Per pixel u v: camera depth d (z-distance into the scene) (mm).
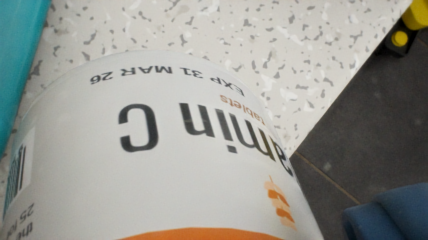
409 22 1052
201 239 67
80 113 89
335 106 1138
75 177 78
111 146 81
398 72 1183
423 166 1170
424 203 59
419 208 58
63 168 81
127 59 98
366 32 197
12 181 91
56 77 169
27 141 94
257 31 187
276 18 189
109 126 85
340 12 195
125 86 92
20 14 153
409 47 1083
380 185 1141
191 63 100
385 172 1147
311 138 1116
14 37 151
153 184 74
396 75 1181
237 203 74
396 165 1155
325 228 1101
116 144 81
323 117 1128
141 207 71
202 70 99
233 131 87
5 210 89
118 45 175
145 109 87
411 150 1168
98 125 85
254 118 96
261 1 189
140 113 86
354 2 197
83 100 92
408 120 1175
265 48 187
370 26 198
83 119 88
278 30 189
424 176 1168
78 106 91
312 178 1107
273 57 187
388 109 1166
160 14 179
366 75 1164
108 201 73
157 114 86
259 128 94
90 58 172
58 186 79
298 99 188
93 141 83
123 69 96
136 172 76
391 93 1173
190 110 88
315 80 190
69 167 80
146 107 87
